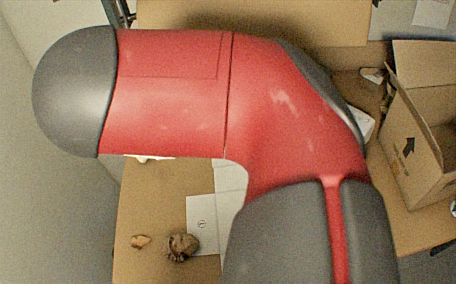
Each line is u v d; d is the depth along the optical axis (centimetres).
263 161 12.7
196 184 82.2
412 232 65.3
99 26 15.1
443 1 75.5
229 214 75.5
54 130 14.2
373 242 8.5
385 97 95.1
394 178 76.0
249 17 58.9
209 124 14.9
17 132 83.1
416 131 61.0
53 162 106.7
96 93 13.6
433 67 65.3
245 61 14.4
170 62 14.3
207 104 14.5
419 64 65.1
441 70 65.5
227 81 14.3
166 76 14.2
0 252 62.8
